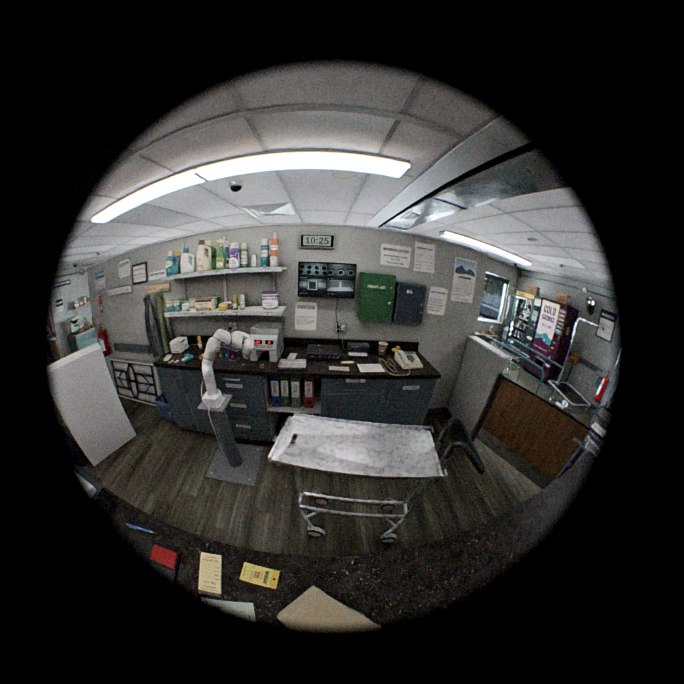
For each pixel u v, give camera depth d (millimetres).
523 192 624
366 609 239
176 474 1343
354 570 372
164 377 1577
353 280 1764
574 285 2451
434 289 1897
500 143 374
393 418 1804
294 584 316
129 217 1112
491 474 1461
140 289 1725
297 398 1748
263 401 1682
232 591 249
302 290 1780
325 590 305
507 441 1458
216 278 1778
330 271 1729
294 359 1717
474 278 1853
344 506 1354
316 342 2042
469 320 2028
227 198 1446
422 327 2042
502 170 534
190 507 1090
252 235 1656
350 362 1779
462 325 2047
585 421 1674
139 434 1615
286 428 997
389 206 1710
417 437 956
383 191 1360
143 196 778
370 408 1746
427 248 1747
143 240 2220
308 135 644
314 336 2037
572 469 473
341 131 608
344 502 1390
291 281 1835
